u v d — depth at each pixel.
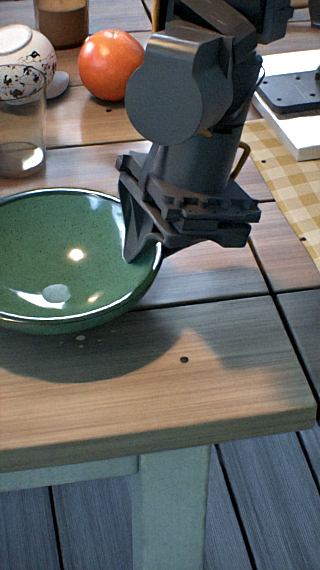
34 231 0.851
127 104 0.639
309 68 1.117
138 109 0.637
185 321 0.801
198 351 0.773
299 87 1.059
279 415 0.727
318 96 1.044
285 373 0.754
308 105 1.034
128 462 0.803
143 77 0.627
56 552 1.490
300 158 0.987
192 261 0.862
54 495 1.577
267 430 0.735
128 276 0.807
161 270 0.852
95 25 1.246
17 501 1.566
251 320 0.802
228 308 0.814
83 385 0.743
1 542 1.502
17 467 0.707
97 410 0.723
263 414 0.723
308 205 0.930
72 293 0.819
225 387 0.742
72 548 1.496
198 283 0.839
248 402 0.730
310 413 0.733
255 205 0.737
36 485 0.799
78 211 0.855
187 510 0.845
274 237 0.891
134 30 1.234
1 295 0.801
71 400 0.730
